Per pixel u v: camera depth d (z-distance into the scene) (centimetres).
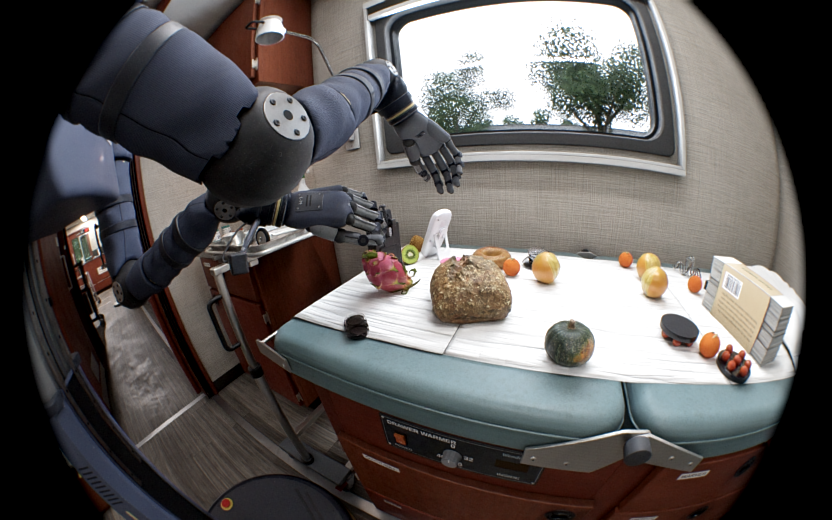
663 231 61.2
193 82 8.8
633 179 61.0
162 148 10.0
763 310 16.4
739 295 23.5
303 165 17.3
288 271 101.1
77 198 10.9
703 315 32.6
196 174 12.9
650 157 55.4
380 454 49.9
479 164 82.3
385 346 40.9
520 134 71.8
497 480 39.6
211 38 70.3
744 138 30.0
